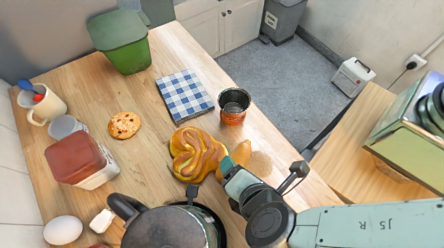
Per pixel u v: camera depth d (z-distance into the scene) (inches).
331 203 20.86
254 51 78.86
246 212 12.54
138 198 21.14
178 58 29.68
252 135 24.31
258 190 13.47
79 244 19.15
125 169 22.50
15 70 27.92
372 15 56.54
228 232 19.73
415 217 6.73
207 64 29.15
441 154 18.17
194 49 30.46
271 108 67.55
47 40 27.29
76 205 20.76
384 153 22.68
